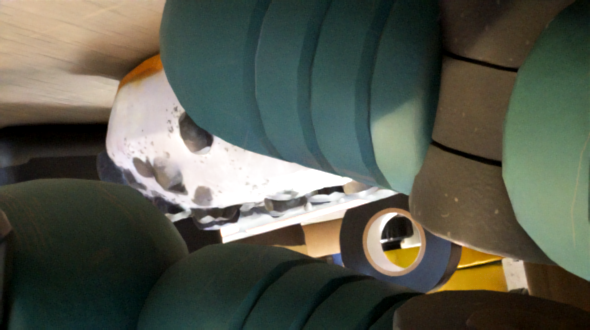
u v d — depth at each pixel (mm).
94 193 155
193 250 331
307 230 1050
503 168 110
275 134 131
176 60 136
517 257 114
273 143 133
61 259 142
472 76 114
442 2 118
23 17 199
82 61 240
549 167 103
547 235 107
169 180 233
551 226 106
